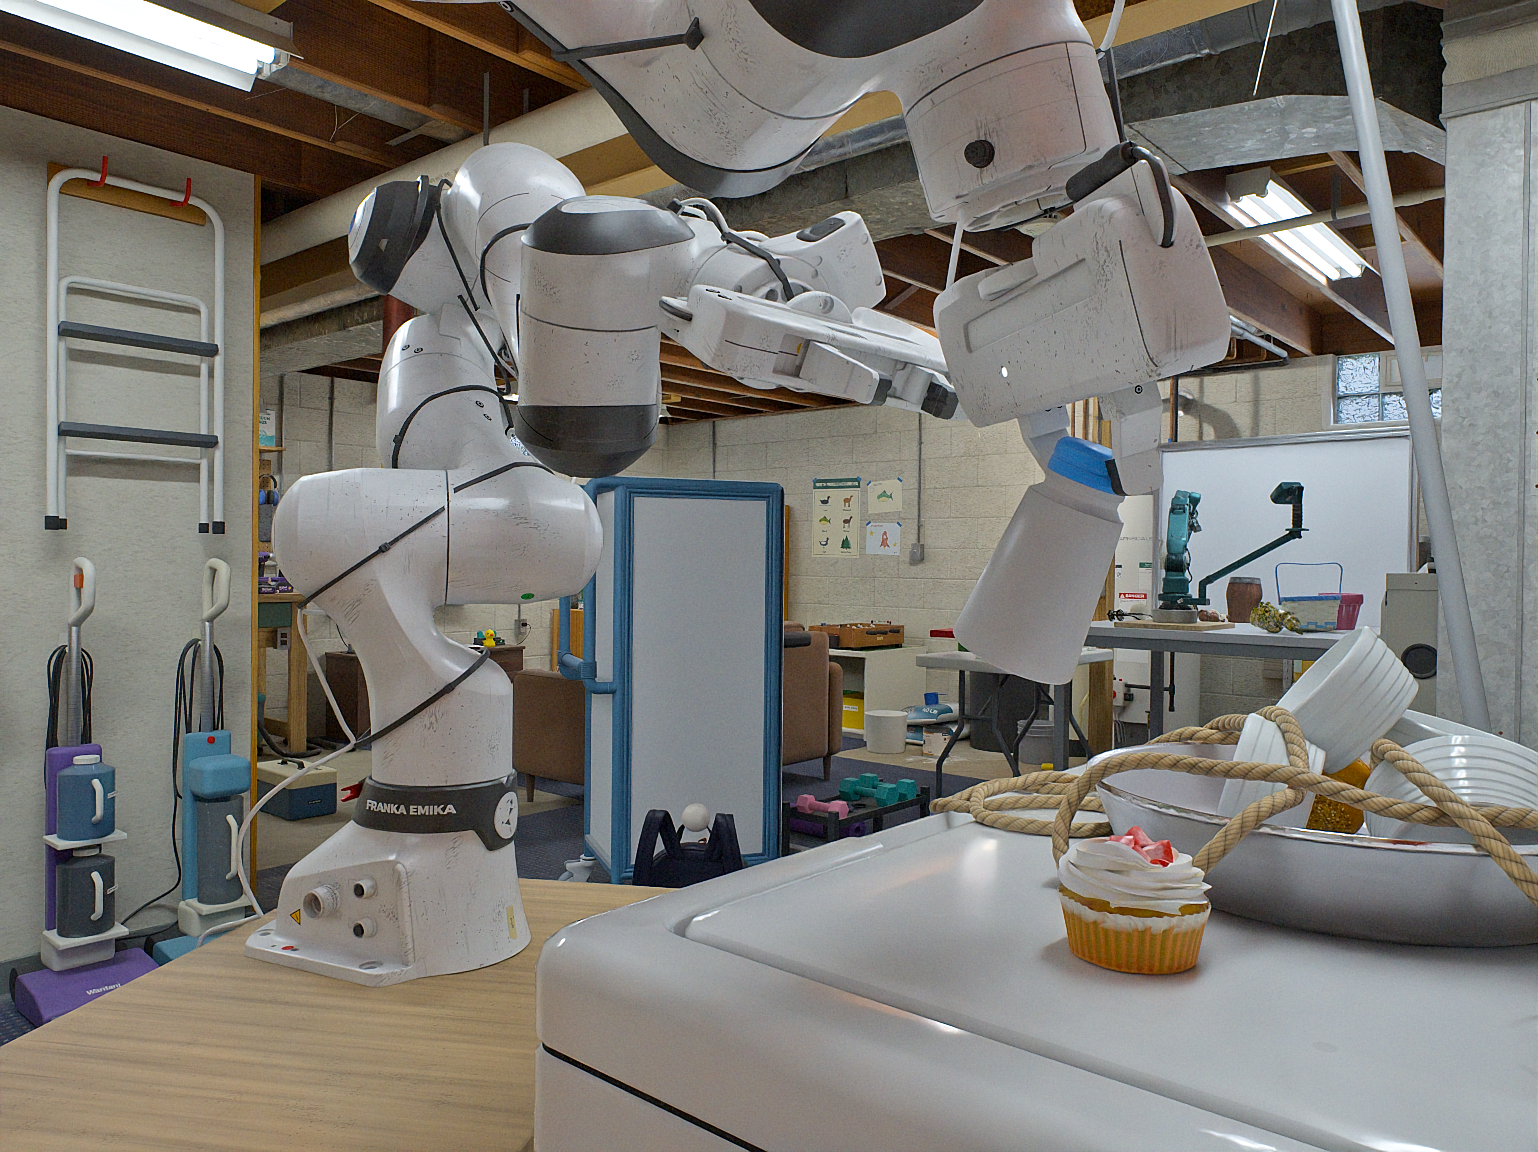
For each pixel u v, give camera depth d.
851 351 0.632
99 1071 0.665
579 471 0.755
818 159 2.511
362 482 0.834
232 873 2.859
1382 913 0.504
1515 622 1.754
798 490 7.959
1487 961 0.490
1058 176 0.472
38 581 2.762
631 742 3.075
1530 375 1.741
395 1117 0.615
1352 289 4.611
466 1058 0.688
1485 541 1.781
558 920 0.953
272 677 6.434
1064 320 0.466
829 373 0.597
